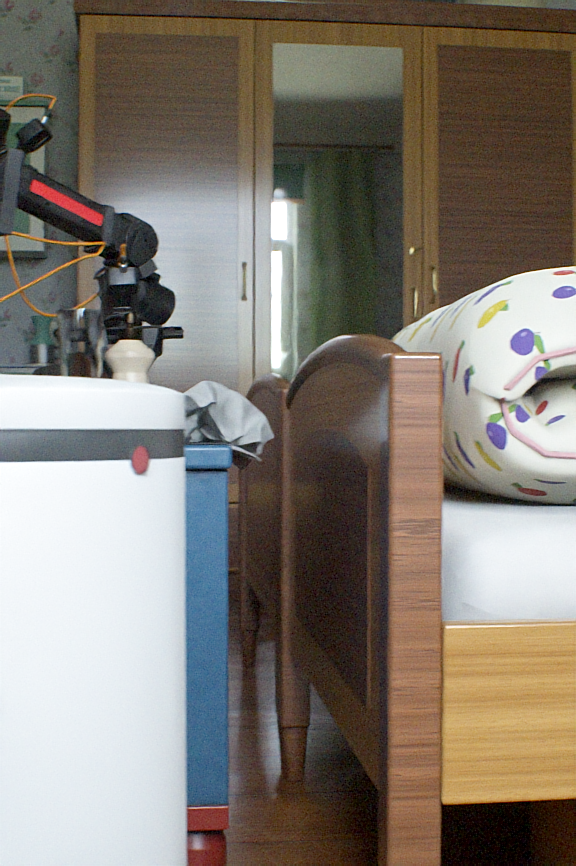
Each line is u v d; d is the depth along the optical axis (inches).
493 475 49.78
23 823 27.30
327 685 58.47
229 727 90.13
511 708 41.16
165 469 30.63
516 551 42.81
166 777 30.72
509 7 156.49
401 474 40.64
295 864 61.25
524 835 65.50
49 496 27.56
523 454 47.32
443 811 69.90
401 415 40.61
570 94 158.61
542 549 42.94
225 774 56.29
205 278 153.72
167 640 30.77
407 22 156.00
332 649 56.29
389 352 43.82
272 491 84.90
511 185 157.88
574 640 41.37
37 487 27.40
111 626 28.71
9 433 27.09
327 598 57.93
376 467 45.57
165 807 30.66
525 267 158.22
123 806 29.04
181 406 32.00
